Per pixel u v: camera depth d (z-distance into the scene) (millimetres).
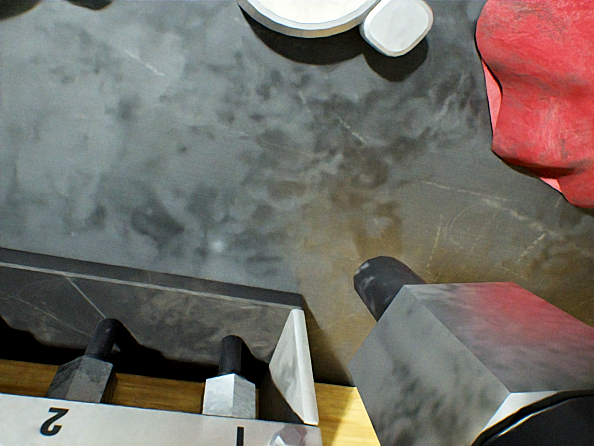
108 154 187
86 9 160
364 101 182
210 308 214
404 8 149
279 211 204
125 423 144
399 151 193
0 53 165
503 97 181
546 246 222
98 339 200
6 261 197
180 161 190
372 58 174
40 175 189
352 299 232
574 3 148
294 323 206
